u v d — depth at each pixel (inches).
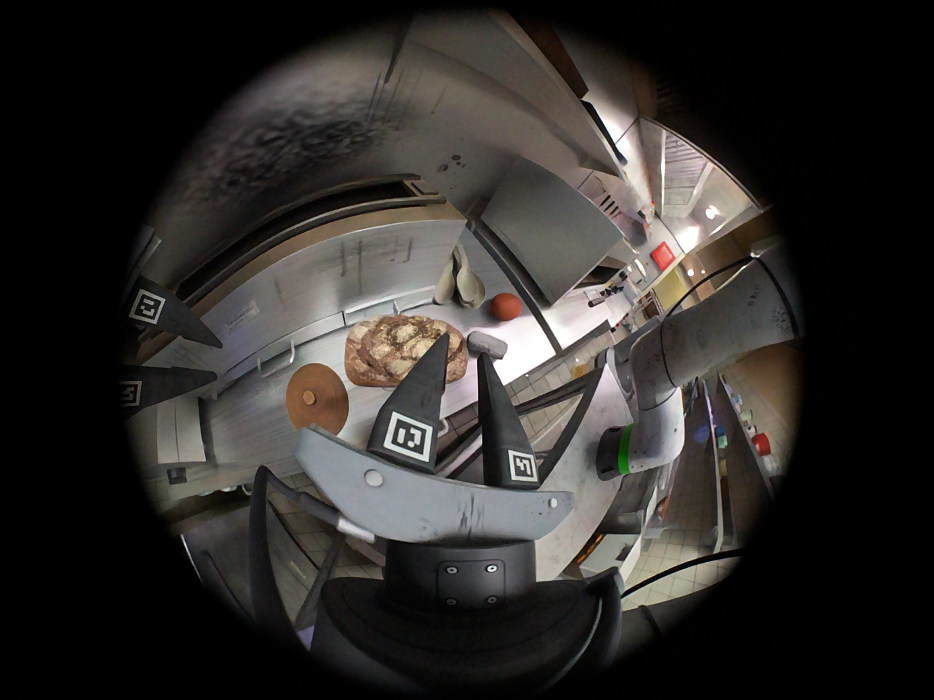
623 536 13.38
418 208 8.72
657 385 8.50
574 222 13.70
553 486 11.75
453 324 16.16
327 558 9.29
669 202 15.68
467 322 16.69
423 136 9.48
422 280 12.89
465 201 22.12
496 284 19.78
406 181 10.22
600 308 27.65
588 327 23.43
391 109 4.38
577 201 12.05
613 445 13.07
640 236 49.29
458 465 35.72
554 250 17.14
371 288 10.92
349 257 7.89
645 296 162.98
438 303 16.48
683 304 87.83
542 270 19.39
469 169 16.53
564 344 20.01
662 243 37.33
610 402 17.47
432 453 3.03
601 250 12.82
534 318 19.75
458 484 2.50
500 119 8.17
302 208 7.28
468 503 2.27
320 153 5.48
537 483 3.36
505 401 5.17
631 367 11.63
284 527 14.50
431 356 5.11
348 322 12.39
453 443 42.98
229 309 3.62
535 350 18.10
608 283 25.23
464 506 2.20
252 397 7.75
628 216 35.39
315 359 11.37
